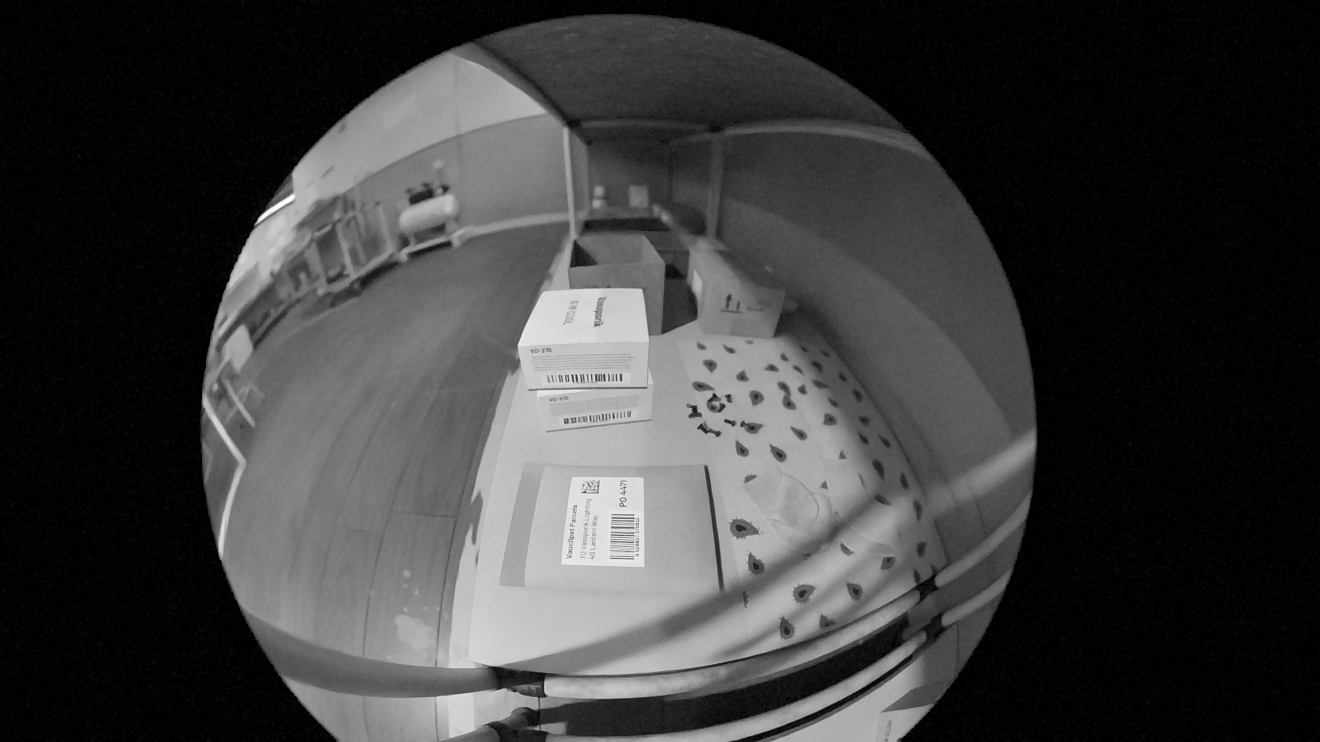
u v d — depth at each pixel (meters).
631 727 0.295
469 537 0.501
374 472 0.591
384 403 0.755
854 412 0.468
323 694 0.197
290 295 2.307
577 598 0.298
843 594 0.270
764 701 0.300
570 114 0.689
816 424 0.449
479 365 0.841
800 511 0.341
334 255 1.968
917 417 0.391
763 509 0.355
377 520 0.509
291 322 1.857
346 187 1.404
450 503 0.547
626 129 1.144
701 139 1.185
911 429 0.409
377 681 0.089
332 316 1.462
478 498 0.556
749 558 0.318
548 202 2.147
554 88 0.368
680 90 0.396
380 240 2.060
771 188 0.745
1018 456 0.122
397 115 0.993
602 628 0.276
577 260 0.698
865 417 0.459
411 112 1.043
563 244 1.678
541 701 0.321
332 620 0.338
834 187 0.455
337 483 0.564
